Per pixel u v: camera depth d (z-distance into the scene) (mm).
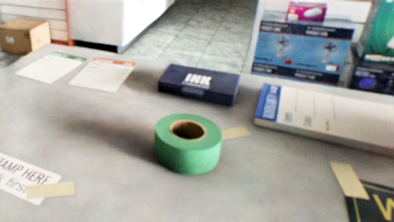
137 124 444
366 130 385
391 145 360
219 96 470
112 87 538
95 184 351
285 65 1508
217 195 327
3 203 335
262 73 1574
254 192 328
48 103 508
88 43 3356
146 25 3601
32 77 590
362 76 1367
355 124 397
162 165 370
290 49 1471
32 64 642
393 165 348
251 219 300
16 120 471
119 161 381
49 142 421
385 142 365
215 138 355
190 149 342
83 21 3063
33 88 556
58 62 643
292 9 1449
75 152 400
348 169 346
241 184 338
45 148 410
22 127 454
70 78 581
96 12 2954
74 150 403
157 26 3701
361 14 1501
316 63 1440
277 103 448
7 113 490
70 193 341
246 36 3255
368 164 352
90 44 3327
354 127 392
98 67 611
